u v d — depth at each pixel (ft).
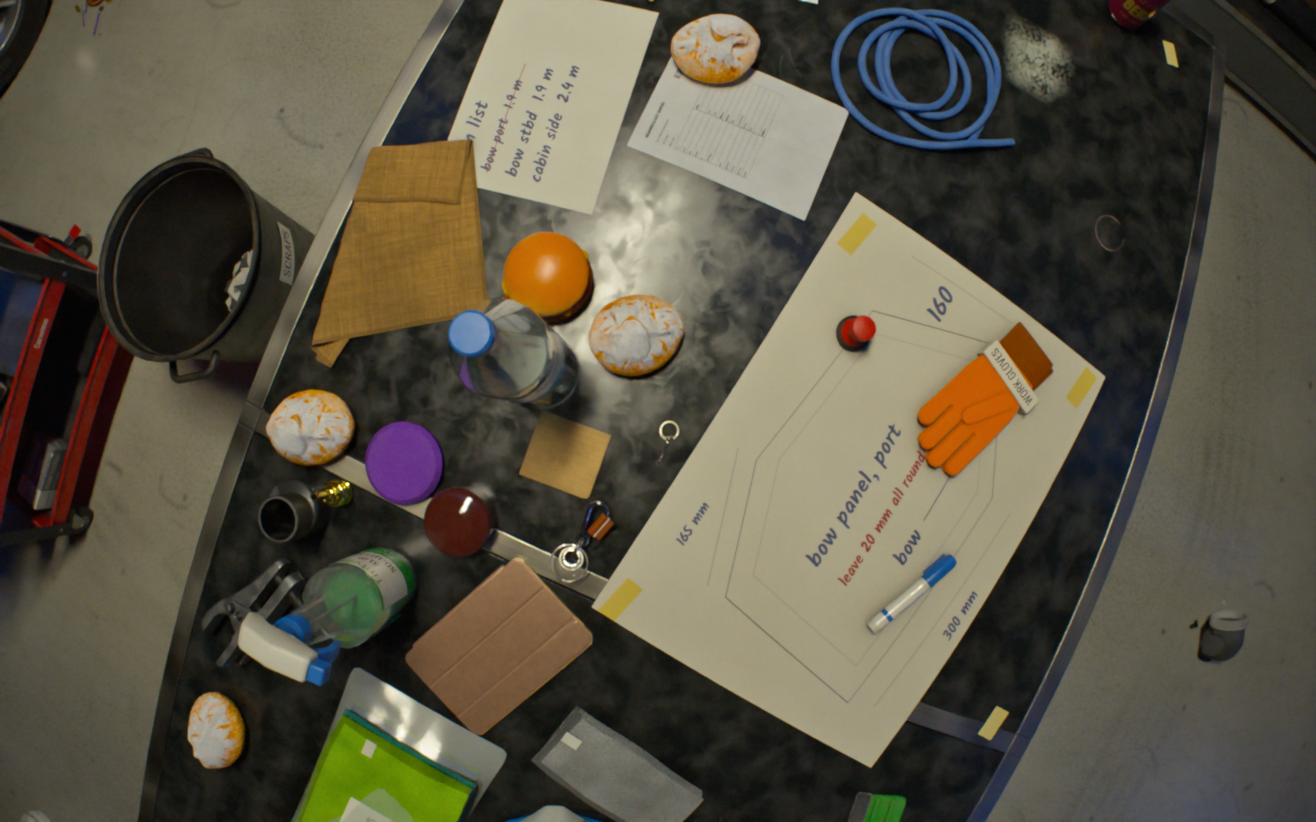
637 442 2.591
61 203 5.389
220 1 5.453
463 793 2.370
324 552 2.580
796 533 2.566
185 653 2.568
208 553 2.581
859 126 2.633
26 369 3.887
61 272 3.912
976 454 2.517
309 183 5.369
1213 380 5.273
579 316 2.609
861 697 2.541
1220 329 5.290
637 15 2.653
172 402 5.307
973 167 2.625
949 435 2.525
